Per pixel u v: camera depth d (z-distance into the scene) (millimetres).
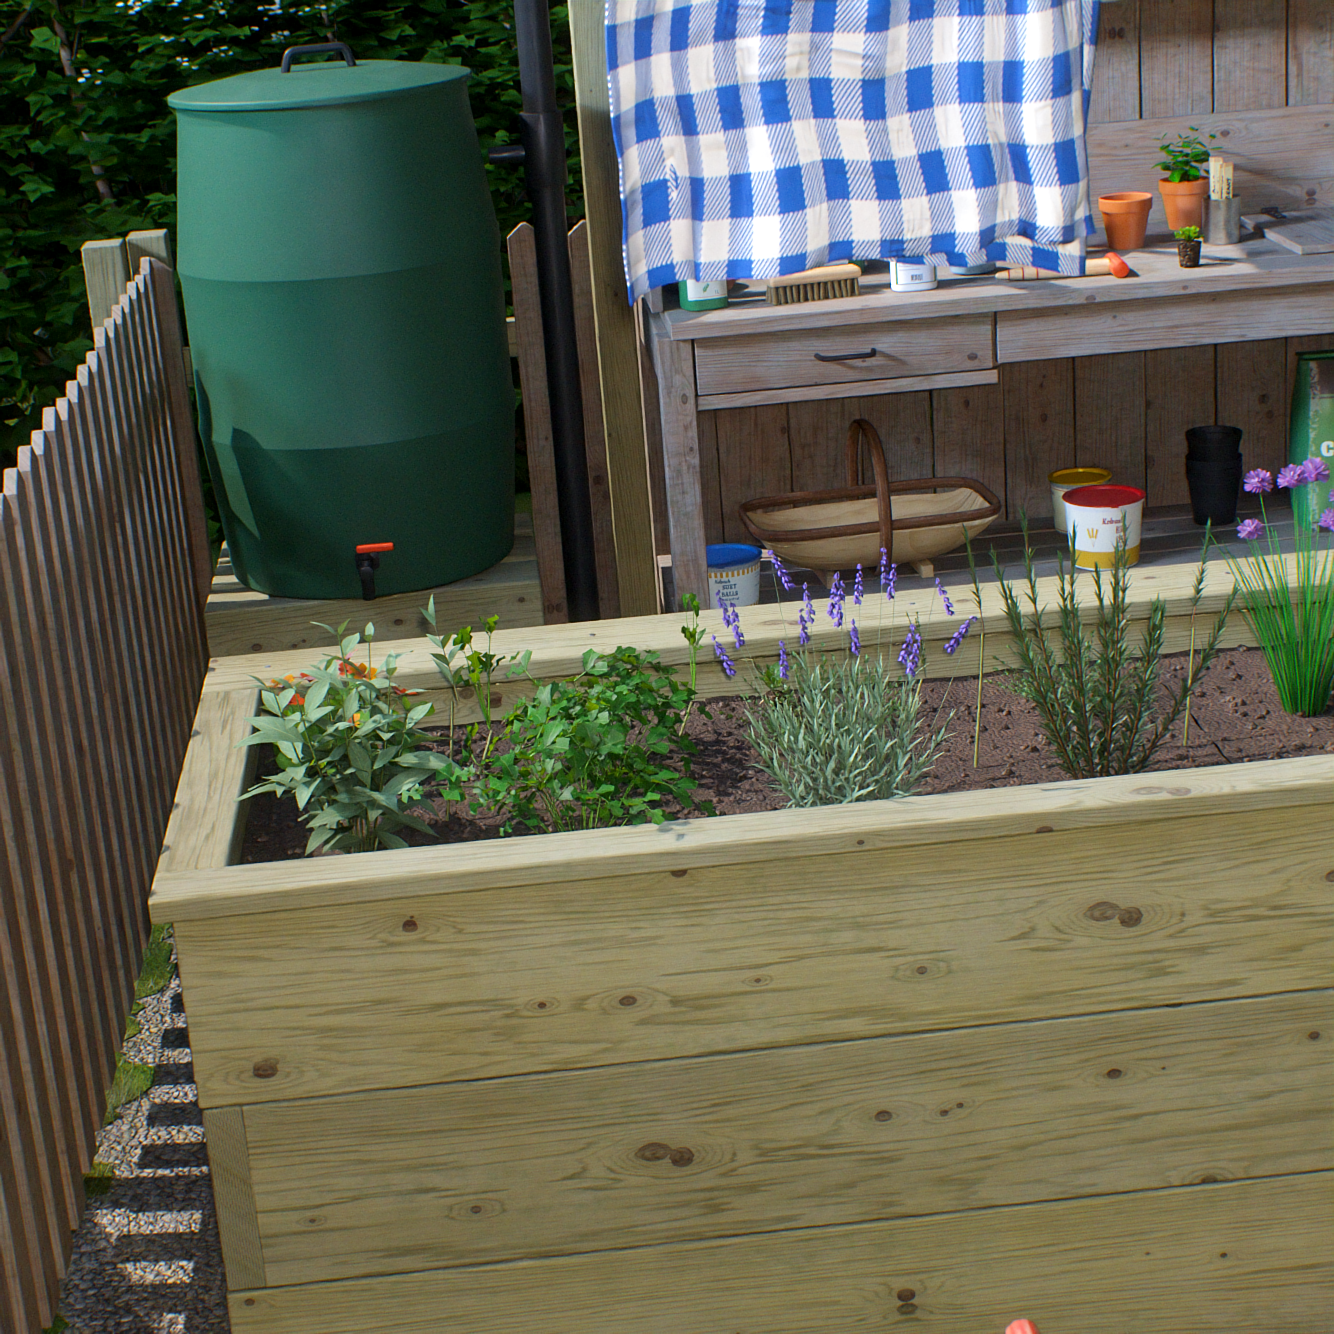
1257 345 5210
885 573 2885
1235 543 4956
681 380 4527
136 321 4765
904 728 2890
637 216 1883
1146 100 5040
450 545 4589
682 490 4589
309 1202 2772
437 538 4569
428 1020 2717
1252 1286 2908
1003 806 2697
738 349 4521
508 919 2689
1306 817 2733
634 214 1880
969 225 1878
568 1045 2740
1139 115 5045
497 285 4598
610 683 3064
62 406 3848
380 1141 2756
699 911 2705
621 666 3114
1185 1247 2885
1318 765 2741
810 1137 2800
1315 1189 2876
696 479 4585
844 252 1886
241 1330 2813
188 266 4492
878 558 4833
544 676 3289
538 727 2966
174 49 6310
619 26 1812
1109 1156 2840
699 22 1832
